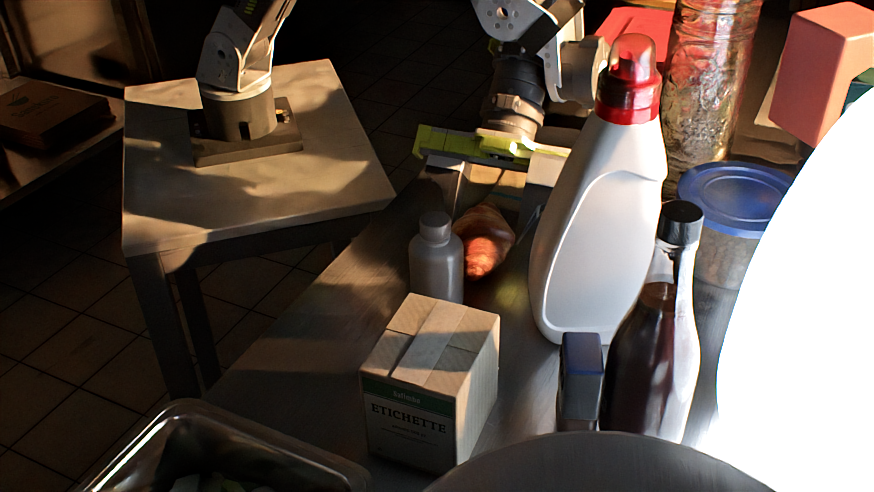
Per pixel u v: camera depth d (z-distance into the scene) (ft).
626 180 1.969
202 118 3.640
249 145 3.427
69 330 6.703
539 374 2.203
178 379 3.364
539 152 2.598
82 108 8.079
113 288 7.155
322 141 3.544
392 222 2.813
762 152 3.152
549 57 2.529
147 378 6.233
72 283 7.215
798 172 3.026
